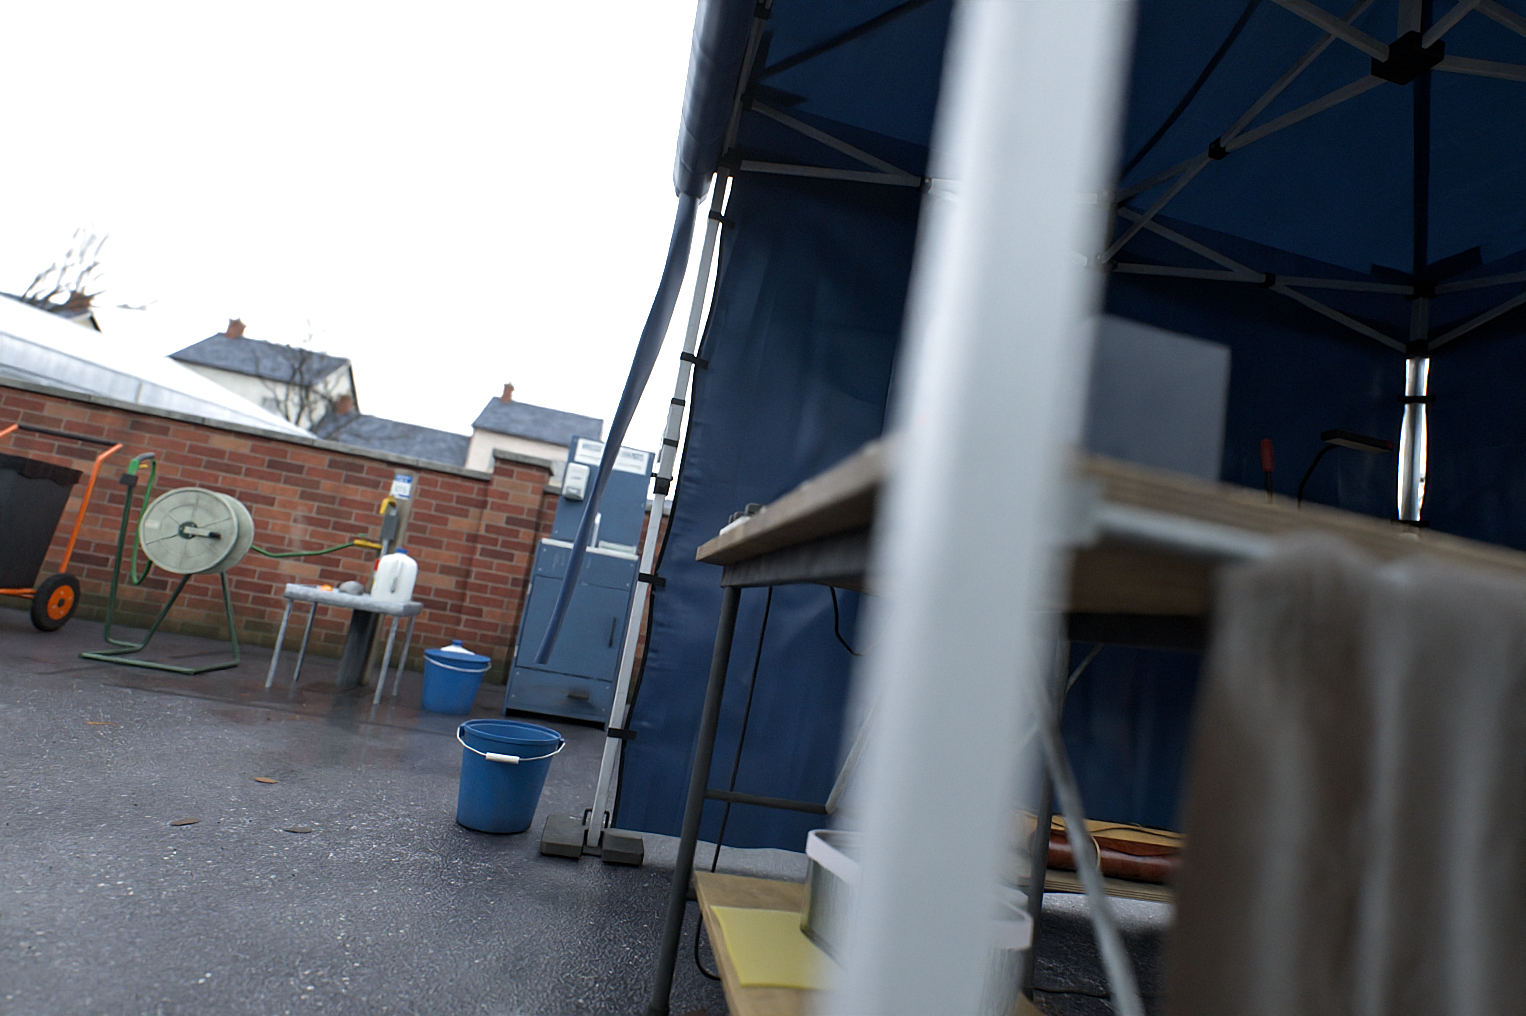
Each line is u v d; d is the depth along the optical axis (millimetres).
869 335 2367
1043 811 1614
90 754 2076
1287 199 2503
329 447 4813
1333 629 363
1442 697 377
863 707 2233
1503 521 2373
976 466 171
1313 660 363
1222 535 381
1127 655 2414
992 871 162
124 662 3383
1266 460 2124
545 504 5046
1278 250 2700
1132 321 2554
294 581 4722
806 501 634
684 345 2221
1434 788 371
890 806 162
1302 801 346
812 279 2354
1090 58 189
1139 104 2254
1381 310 2750
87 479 4577
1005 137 182
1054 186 183
